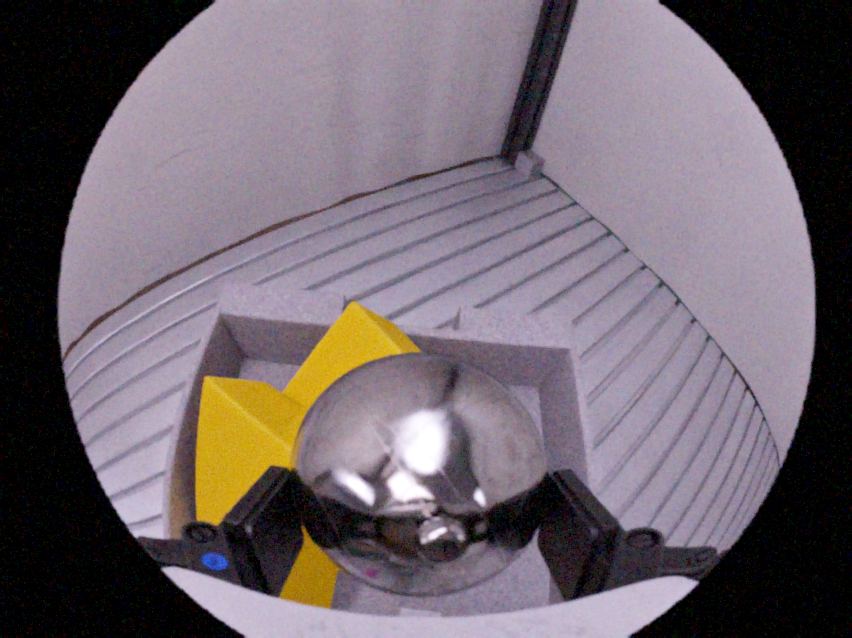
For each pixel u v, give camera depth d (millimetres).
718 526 303
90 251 281
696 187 435
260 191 443
